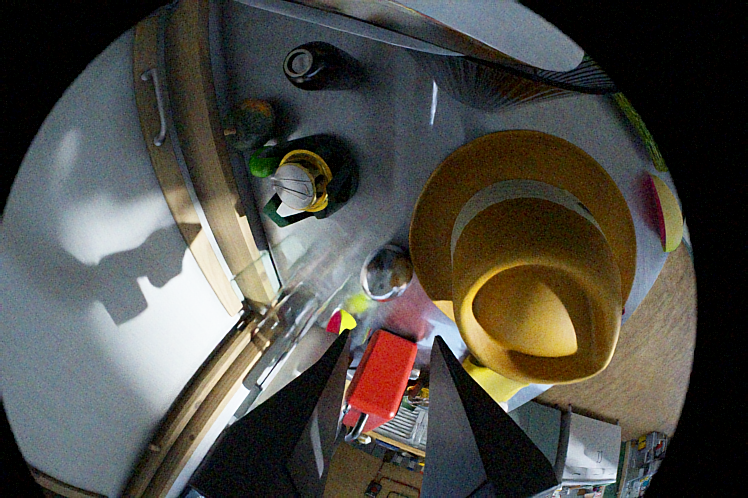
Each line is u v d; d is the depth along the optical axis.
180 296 0.341
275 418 0.052
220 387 0.413
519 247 0.094
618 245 0.083
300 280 0.412
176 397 0.374
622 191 0.050
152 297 0.284
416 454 1.438
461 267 0.142
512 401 0.351
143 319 0.275
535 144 0.092
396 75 0.110
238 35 0.085
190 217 0.292
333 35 0.086
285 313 0.532
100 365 0.196
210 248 0.356
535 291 0.104
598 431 0.881
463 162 0.142
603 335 0.077
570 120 0.053
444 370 0.075
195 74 0.113
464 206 0.172
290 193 0.201
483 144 0.117
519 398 0.332
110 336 0.215
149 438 0.300
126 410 0.248
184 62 0.092
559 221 0.083
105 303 0.198
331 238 0.299
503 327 0.136
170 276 0.308
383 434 1.507
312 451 0.057
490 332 0.155
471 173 0.149
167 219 0.264
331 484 1.612
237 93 0.166
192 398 0.369
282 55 0.115
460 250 0.155
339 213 0.261
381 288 0.222
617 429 0.723
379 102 0.138
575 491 0.834
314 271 0.371
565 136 0.068
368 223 0.252
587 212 0.083
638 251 0.061
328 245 0.311
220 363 0.426
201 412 0.372
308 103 0.162
